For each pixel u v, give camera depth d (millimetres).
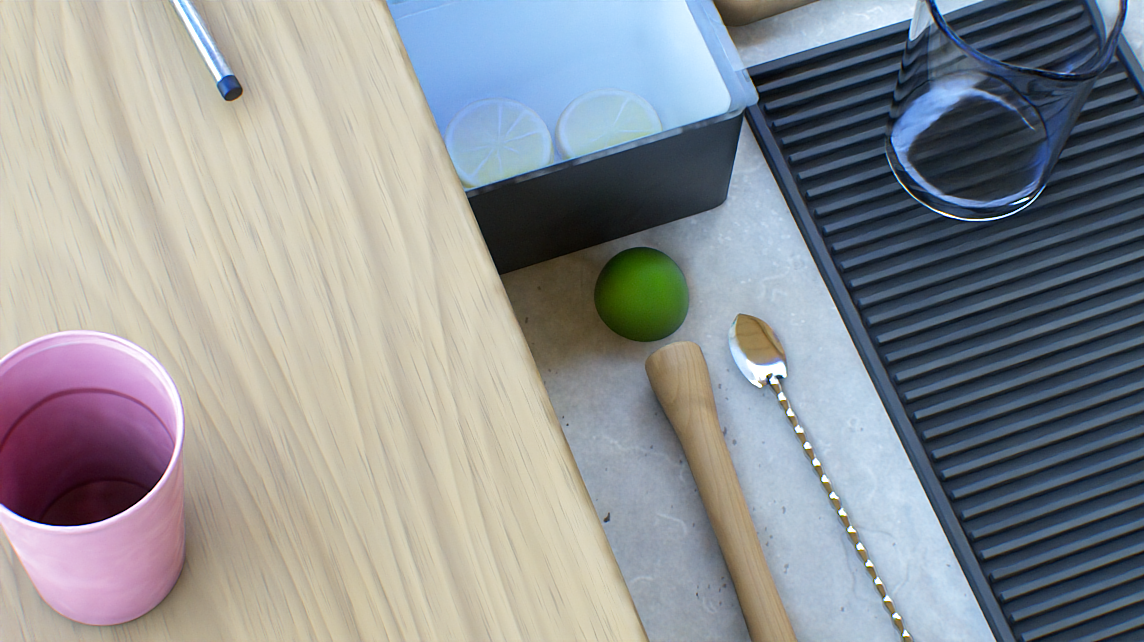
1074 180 1240
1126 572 1136
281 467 953
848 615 1129
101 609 900
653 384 1161
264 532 940
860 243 1212
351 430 962
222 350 975
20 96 1026
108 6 1049
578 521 948
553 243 1192
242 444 957
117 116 1023
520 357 981
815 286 1209
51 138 1017
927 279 1204
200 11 1050
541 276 1204
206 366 972
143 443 910
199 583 929
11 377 859
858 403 1180
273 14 1051
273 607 926
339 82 1037
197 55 1039
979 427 1173
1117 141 1247
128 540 849
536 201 1151
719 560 1139
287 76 1037
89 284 986
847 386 1184
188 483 948
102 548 845
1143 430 1171
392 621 926
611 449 1163
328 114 1029
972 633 1128
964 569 1139
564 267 1207
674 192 1194
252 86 1034
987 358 1190
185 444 955
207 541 937
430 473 955
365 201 1010
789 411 1170
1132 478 1159
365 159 1020
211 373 970
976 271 1211
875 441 1171
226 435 958
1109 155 1248
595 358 1185
